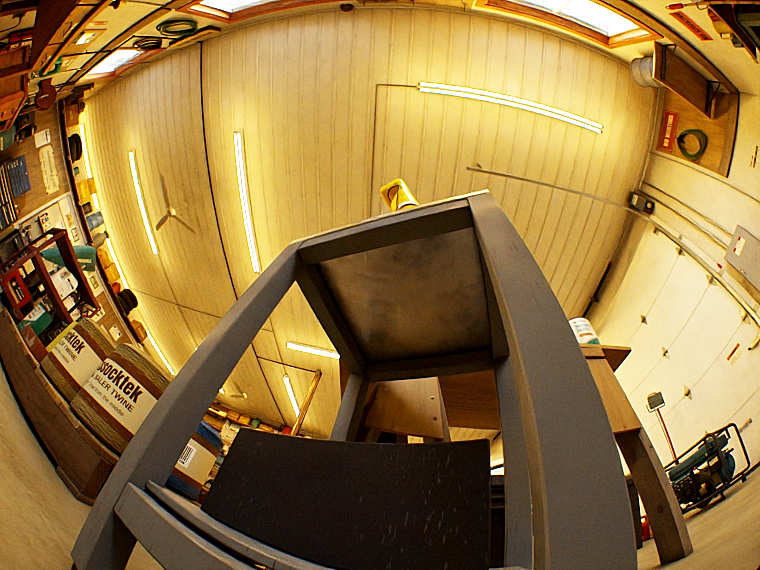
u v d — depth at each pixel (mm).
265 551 88
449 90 2625
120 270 5739
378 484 148
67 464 172
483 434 6445
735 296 943
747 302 808
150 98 3114
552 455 79
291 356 5832
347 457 174
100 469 211
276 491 157
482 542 94
